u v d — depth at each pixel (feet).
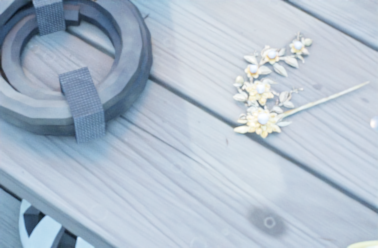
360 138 1.787
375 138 1.786
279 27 1.970
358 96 1.852
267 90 1.843
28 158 1.769
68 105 1.711
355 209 1.686
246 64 1.907
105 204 1.704
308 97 1.852
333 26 1.992
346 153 1.766
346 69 1.896
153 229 1.670
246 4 2.013
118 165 1.757
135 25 1.839
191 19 1.987
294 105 1.840
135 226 1.674
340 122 1.812
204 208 1.695
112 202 1.707
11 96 1.728
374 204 1.699
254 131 1.804
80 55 1.927
